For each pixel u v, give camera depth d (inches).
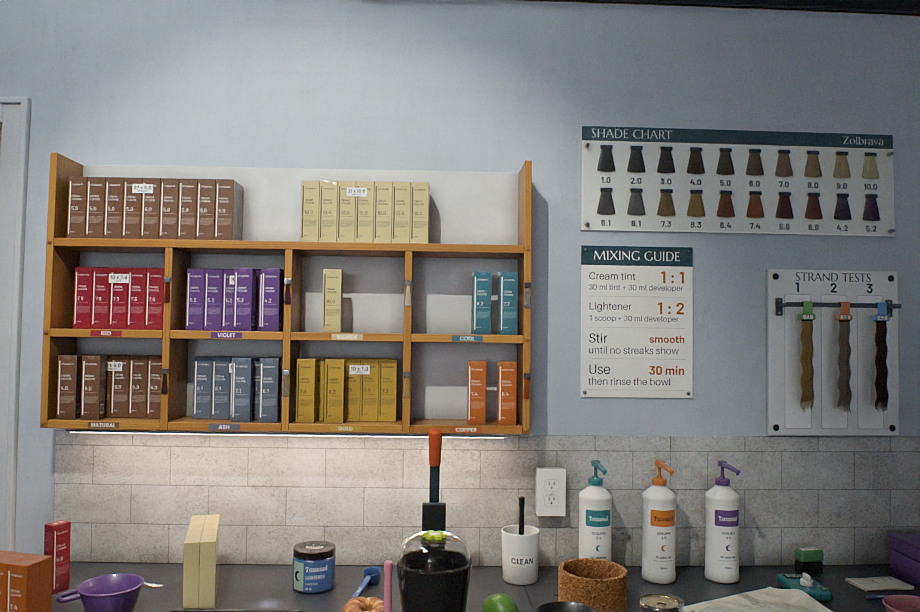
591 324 71.24
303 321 70.37
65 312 67.37
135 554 68.93
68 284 67.85
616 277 71.51
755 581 66.04
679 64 72.81
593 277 71.45
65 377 65.00
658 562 65.25
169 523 69.15
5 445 68.77
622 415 71.15
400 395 70.34
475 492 70.12
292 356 66.26
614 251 71.61
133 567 67.58
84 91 70.97
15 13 71.10
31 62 70.94
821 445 71.28
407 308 65.64
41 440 69.43
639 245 71.91
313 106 71.56
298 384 65.74
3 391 68.98
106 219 66.08
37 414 69.53
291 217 70.76
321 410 67.43
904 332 72.33
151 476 69.29
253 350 70.12
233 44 71.59
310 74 71.69
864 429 71.11
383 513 69.78
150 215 66.29
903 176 73.01
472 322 66.61
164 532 69.10
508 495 70.19
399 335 65.52
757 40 73.16
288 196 70.84
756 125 72.78
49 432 69.49
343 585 63.94
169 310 65.02
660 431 71.19
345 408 67.49
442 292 70.88
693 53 72.90
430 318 70.74
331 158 71.40
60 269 66.32
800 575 64.75
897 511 71.22
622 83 72.56
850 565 70.77
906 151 73.13
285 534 69.43
